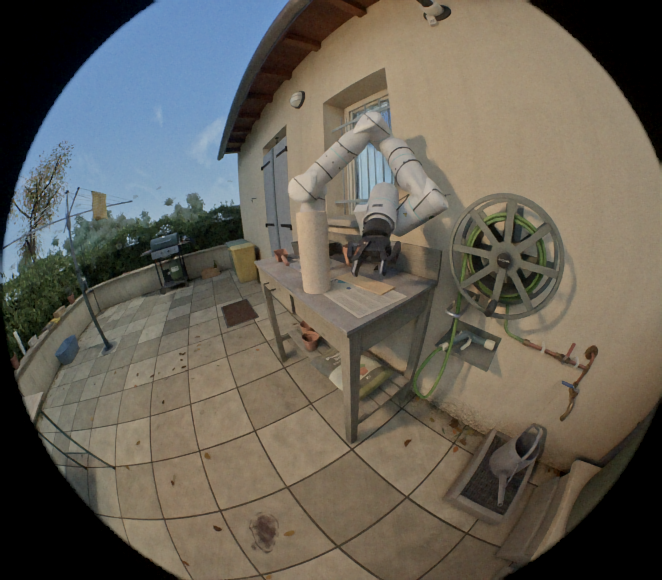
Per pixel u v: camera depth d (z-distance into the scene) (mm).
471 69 307
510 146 384
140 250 2802
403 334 1078
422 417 920
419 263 784
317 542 271
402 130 695
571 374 325
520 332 535
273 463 675
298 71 1056
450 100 461
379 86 776
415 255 789
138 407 713
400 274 828
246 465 631
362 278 778
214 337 1694
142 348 1339
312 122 1164
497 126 383
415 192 526
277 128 1631
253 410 994
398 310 636
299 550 217
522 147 349
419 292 656
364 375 928
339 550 231
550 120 206
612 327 179
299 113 1252
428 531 267
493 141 425
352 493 535
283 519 374
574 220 286
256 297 2568
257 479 566
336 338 578
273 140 1875
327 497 515
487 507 245
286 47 727
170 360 1287
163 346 1447
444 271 780
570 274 338
